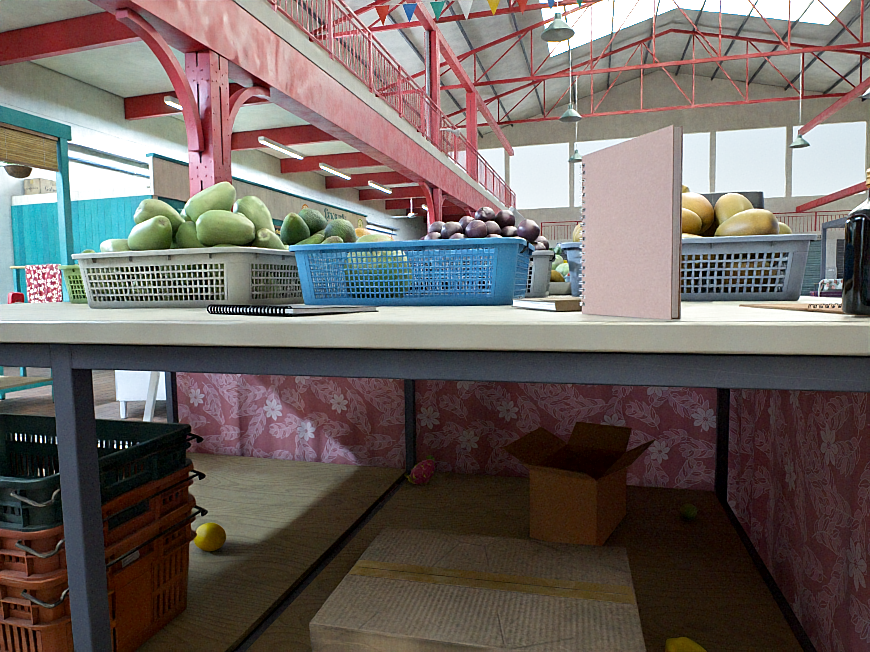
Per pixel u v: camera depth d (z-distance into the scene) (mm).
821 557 1195
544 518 1599
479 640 726
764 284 995
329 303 1054
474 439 2212
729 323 519
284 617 1248
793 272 978
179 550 1248
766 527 1620
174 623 1228
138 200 6623
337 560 1509
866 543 986
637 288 589
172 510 1209
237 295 1083
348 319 644
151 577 1164
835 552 1129
